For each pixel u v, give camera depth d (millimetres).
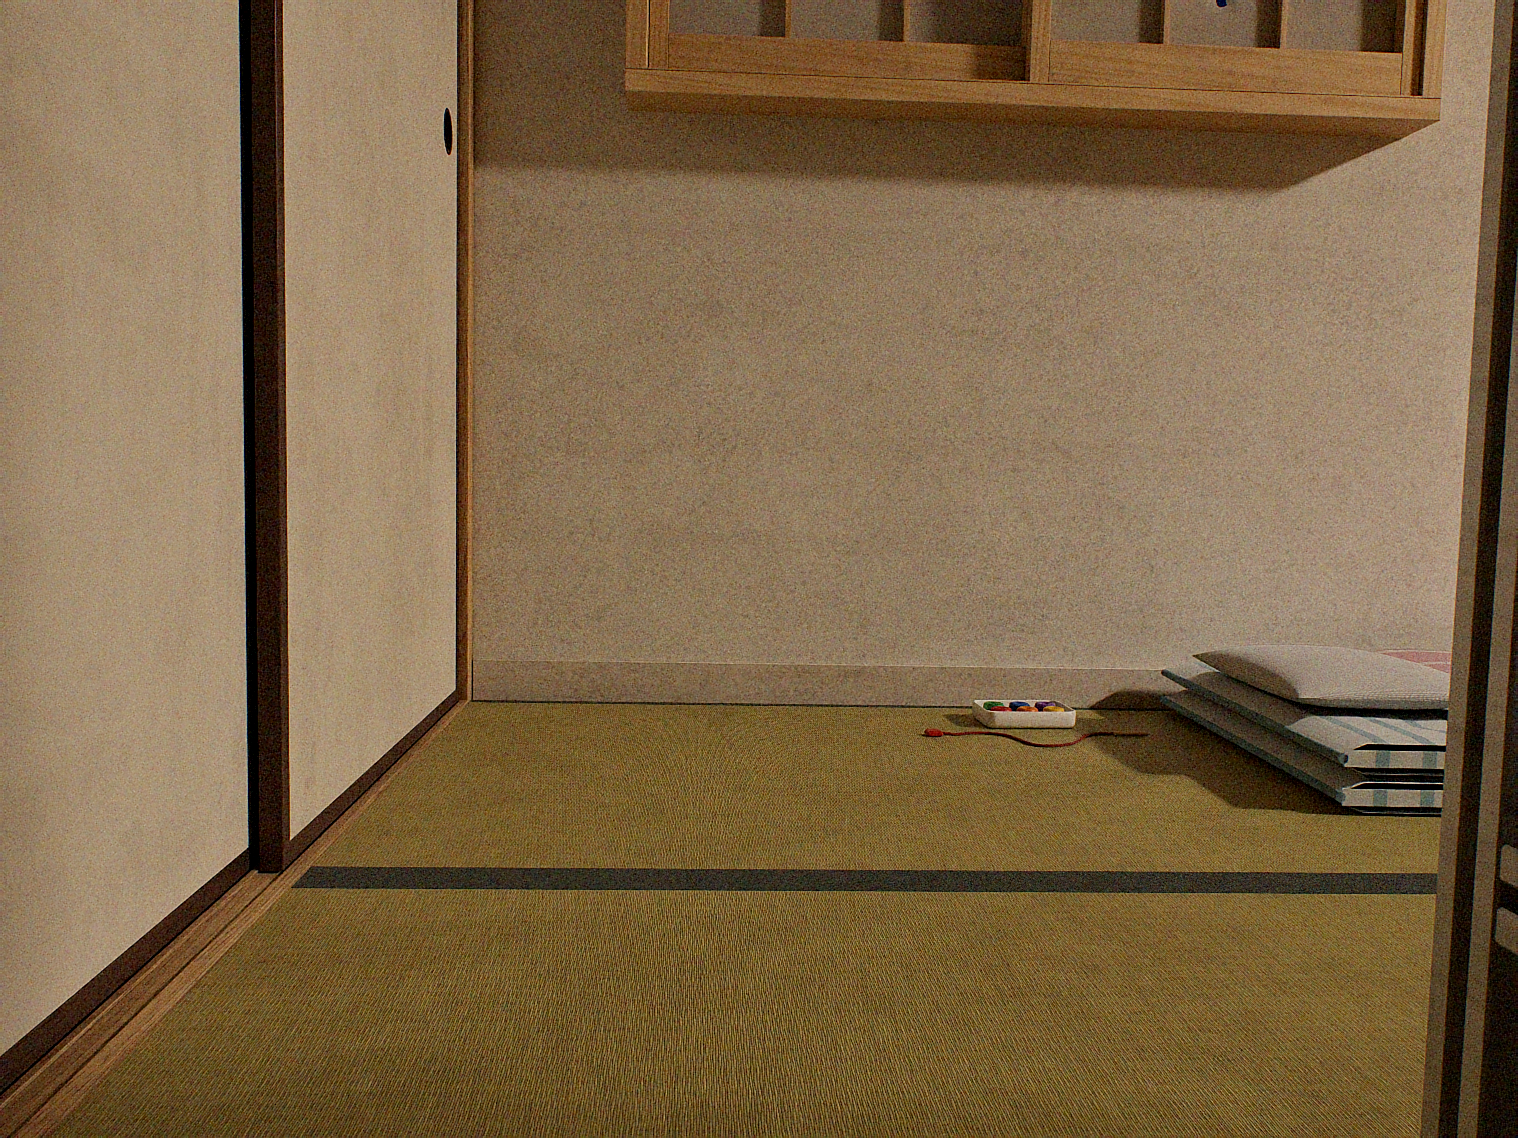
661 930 1003
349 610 1315
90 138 803
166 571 929
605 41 1904
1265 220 1973
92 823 821
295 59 1111
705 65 1857
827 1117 718
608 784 1460
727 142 1924
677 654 1985
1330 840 1295
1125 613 2013
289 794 1126
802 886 1116
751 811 1358
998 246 1957
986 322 1965
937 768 1575
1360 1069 791
